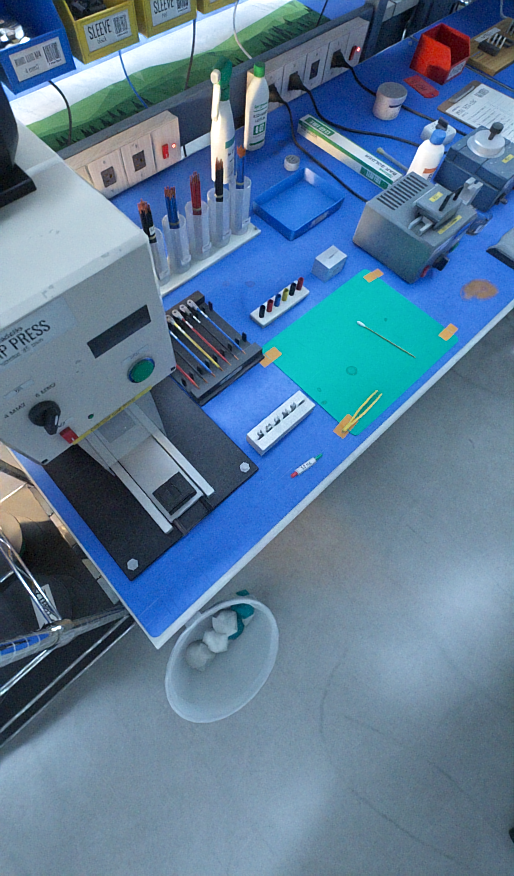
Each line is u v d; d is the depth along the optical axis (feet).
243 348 2.396
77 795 3.815
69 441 1.392
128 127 2.661
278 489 2.083
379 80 3.573
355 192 2.950
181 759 3.944
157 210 2.859
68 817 3.750
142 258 1.020
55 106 3.080
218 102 2.441
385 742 4.042
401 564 4.722
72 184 1.035
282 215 2.855
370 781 3.916
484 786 3.924
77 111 3.063
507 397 5.647
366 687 4.224
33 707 3.608
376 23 3.481
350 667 4.292
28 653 1.268
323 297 2.590
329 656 4.328
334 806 3.834
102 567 1.911
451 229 2.400
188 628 2.323
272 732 4.049
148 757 3.943
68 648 2.617
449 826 3.799
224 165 2.836
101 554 1.934
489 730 4.105
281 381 2.337
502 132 3.304
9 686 1.499
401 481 5.121
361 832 3.764
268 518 2.023
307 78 3.265
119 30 1.687
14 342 0.929
